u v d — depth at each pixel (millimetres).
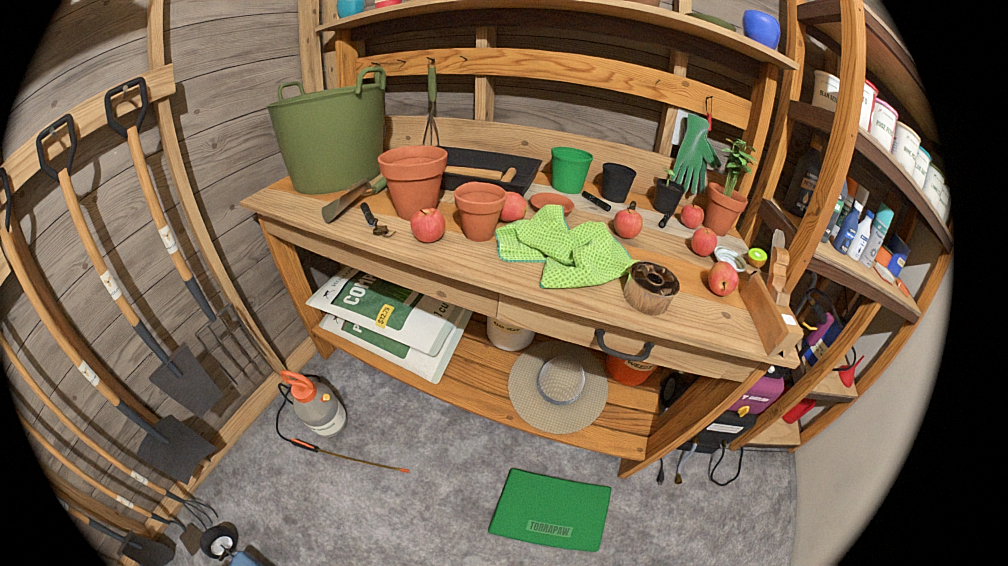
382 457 925
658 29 532
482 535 691
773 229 523
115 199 400
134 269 498
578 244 541
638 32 564
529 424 857
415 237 596
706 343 368
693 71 627
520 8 653
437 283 607
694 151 652
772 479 570
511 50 755
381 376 1236
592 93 820
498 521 713
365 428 1020
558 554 609
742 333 366
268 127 877
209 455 714
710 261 542
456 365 1054
